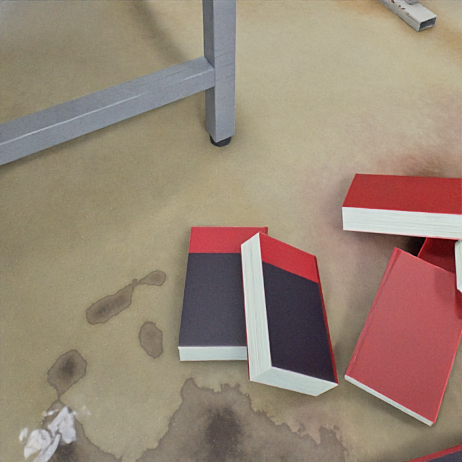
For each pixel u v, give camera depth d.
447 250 0.940
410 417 0.774
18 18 1.443
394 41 1.476
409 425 0.766
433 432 0.761
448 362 0.774
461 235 0.892
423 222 0.907
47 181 1.048
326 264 0.953
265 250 0.844
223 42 0.982
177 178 1.075
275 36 1.458
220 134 1.120
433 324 0.807
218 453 0.725
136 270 0.921
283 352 0.737
